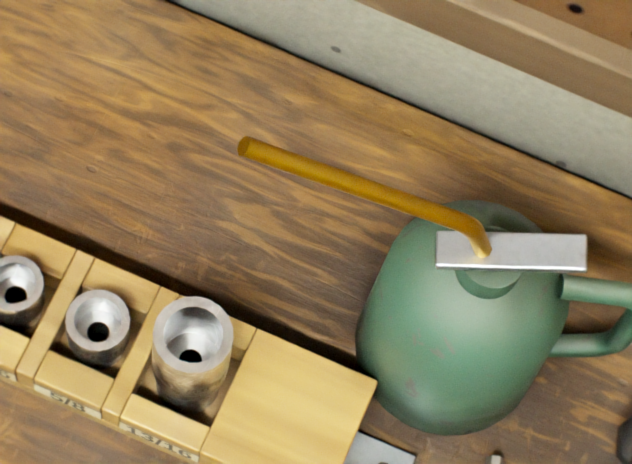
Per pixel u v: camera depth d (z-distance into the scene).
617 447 0.744
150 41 0.799
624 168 0.785
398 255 0.686
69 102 0.784
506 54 0.689
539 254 0.651
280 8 0.784
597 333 0.743
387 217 0.779
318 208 0.778
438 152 0.793
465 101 0.790
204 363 0.674
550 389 0.758
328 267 0.768
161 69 0.794
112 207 0.768
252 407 0.717
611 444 0.752
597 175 0.800
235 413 0.715
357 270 0.769
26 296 0.733
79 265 0.731
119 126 0.782
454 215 0.625
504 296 0.667
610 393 0.760
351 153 0.788
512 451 0.747
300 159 0.590
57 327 0.721
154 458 0.730
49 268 0.730
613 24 0.661
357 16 0.763
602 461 0.749
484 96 0.779
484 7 0.672
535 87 0.755
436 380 0.687
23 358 0.715
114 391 0.714
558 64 0.680
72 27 0.797
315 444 0.714
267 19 0.797
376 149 0.790
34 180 0.769
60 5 0.801
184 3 0.815
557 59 0.678
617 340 0.726
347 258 0.770
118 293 0.729
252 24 0.807
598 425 0.754
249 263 0.765
